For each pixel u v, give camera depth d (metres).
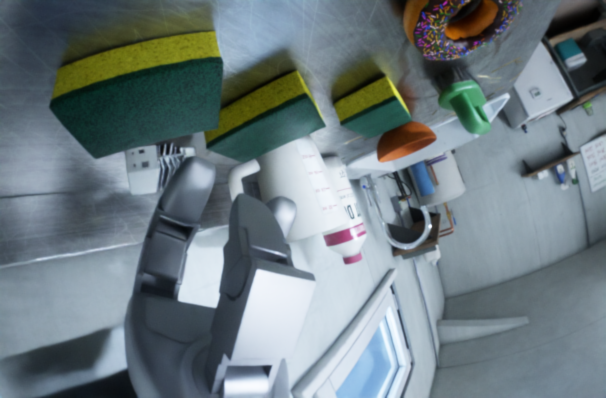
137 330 0.073
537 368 0.684
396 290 1.032
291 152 0.305
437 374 1.195
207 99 0.131
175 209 0.110
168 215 0.112
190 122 0.145
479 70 0.252
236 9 0.102
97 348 0.179
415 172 1.679
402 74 0.231
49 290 0.158
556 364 0.592
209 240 0.389
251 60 0.151
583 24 0.898
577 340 0.598
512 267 1.844
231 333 0.067
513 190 1.839
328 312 0.574
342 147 0.459
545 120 1.545
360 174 0.927
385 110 0.238
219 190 0.415
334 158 0.491
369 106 0.234
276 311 0.073
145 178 0.209
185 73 0.102
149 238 0.113
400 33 0.158
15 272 0.125
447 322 1.561
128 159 0.186
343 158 0.549
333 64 0.185
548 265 1.582
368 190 0.977
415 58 0.201
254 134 0.203
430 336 1.342
